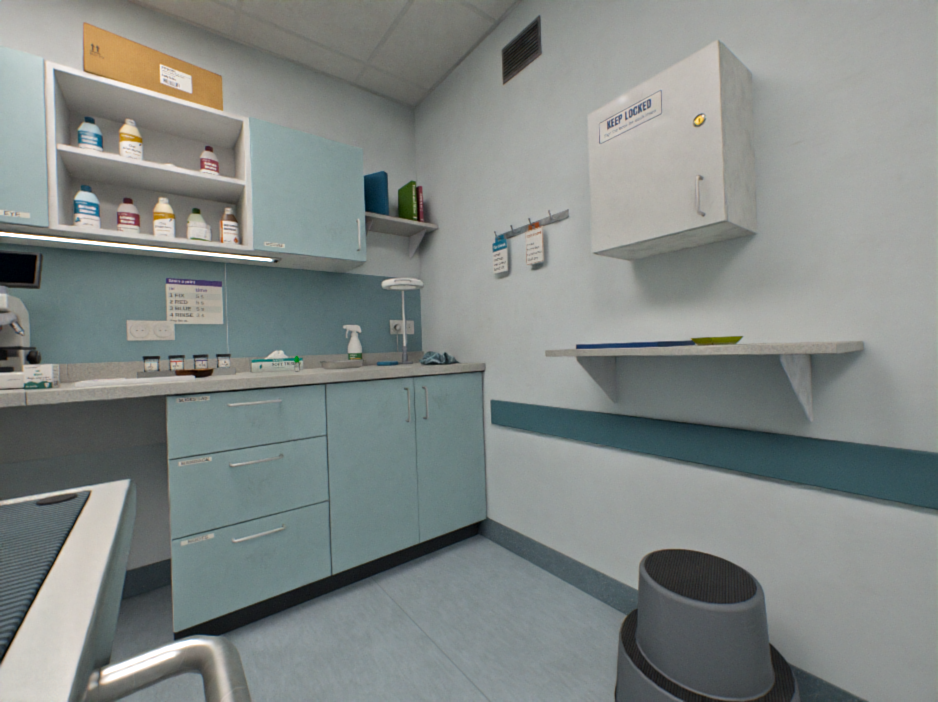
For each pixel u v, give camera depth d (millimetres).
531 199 1762
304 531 1517
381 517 1705
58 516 311
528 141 1767
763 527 1106
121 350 1664
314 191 1838
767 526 1099
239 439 1395
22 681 155
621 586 1453
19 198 1281
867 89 923
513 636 1356
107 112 1598
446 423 1915
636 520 1406
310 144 1832
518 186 1823
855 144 941
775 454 1065
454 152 2207
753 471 1106
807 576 1033
